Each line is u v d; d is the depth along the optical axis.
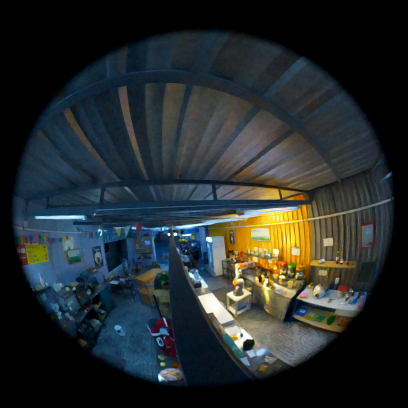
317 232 1.343
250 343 0.429
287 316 1.021
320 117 0.171
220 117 0.333
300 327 0.565
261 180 1.076
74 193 0.695
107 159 0.454
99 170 0.525
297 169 0.730
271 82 0.131
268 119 0.313
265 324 1.117
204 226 7.555
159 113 0.281
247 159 0.667
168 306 1.174
